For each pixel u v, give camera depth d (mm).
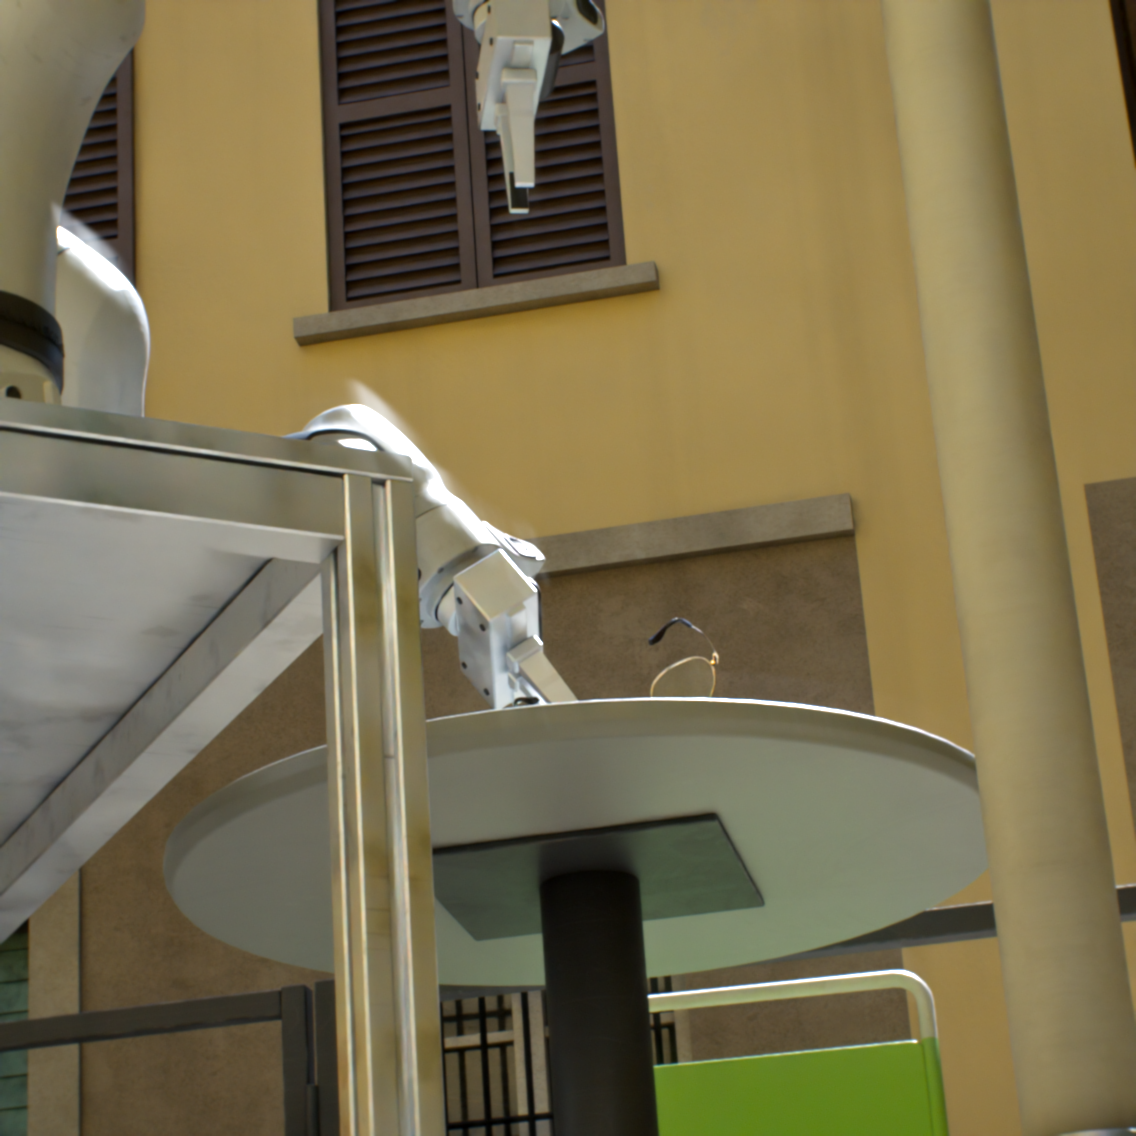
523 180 2230
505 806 1941
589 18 2346
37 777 1971
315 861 2026
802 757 1888
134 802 1913
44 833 1998
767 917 2225
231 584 1687
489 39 2265
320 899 2109
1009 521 1195
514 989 3030
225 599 1707
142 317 2242
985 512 1200
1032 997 1125
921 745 1916
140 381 2253
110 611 1713
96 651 1769
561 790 1918
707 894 2138
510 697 2249
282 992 3070
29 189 1710
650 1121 2011
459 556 2203
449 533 2211
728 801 1961
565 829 1995
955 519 1211
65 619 1720
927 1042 2798
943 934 2944
